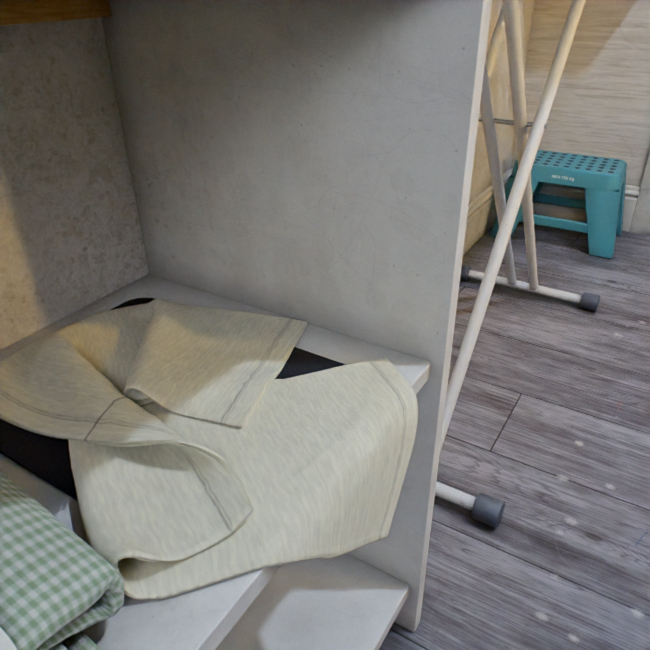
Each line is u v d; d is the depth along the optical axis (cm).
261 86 51.0
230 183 57.9
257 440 44.6
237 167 56.5
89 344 55.9
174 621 33.0
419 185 47.2
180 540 36.4
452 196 46.1
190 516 38.0
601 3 166.8
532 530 89.2
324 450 43.6
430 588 81.1
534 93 186.6
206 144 57.3
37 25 52.3
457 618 77.3
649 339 134.3
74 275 62.6
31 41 52.2
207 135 56.7
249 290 63.3
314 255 56.3
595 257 172.6
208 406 47.6
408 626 75.7
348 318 57.6
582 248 178.3
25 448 44.8
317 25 45.8
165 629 32.6
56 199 58.4
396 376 51.8
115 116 61.7
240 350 55.3
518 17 80.2
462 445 105.3
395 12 42.2
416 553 68.2
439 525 90.3
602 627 75.9
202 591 34.6
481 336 136.5
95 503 38.1
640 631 75.3
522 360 127.9
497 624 76.5
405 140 46.1
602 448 104.1
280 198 55.4
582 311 145.7
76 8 52.9
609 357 128.4
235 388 49.6
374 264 53.0
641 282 158.6
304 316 60.7
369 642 65.5
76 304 63.8
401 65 43.7
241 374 51.8
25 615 27.2
